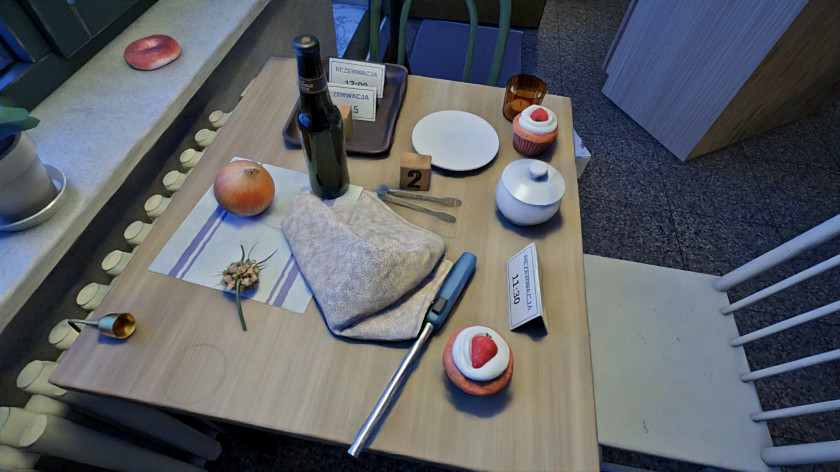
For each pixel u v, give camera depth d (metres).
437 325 0.484
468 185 0.649
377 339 0.483
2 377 0.538
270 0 0.960
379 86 0.753
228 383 0.459
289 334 0.495
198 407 0.443
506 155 0.693
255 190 0.550
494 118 0.748
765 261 0.808
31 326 0.565
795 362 0.704
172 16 0.850
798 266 1.504
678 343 0.824
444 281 0.546
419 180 0.619
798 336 1.341
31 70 0.649
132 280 0.528
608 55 1.977
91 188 0.575
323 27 1.456
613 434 0.720
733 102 1.573
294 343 0.488
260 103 0.745
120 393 0.448
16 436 0.486
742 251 1.533
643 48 1.801
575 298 0.540
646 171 1.760
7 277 0.490
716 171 1.779
